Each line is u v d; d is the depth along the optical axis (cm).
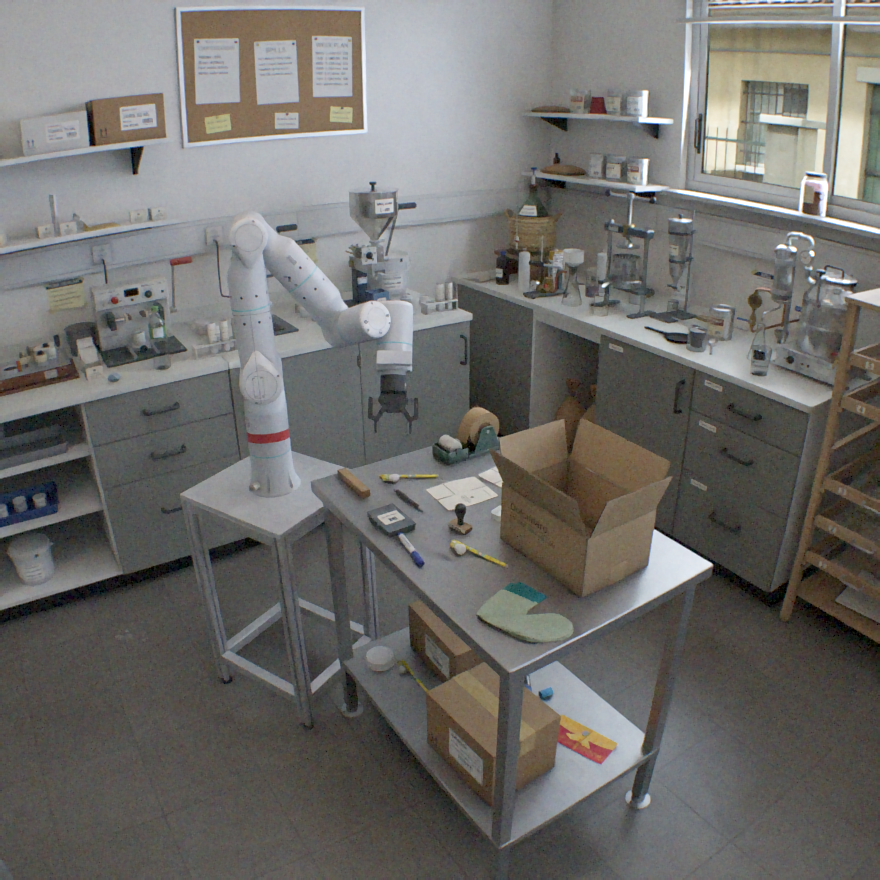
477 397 421.8
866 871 167.5
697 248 350.9
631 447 163.4
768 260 317.3
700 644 262.9
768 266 318.2
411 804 201.8
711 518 285.1
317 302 196.6
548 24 388.2
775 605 281.3
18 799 192.4
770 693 236.6
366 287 352.2
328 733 227.4
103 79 277.8
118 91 283.4
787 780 201.1
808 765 205.5
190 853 182.3
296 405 305.8
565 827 192.9
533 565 165.1
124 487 275.0
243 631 252.5
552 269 378.8
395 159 369.6
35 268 287.3
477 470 207.1
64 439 268.5
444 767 186.5
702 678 246.3
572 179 377.1
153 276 303.0
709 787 202.2
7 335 293.7
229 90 309.2
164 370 274.4
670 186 354.5
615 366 318.5
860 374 262.5
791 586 265.2
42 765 206.0
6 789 195.2
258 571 309.5
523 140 408.3
